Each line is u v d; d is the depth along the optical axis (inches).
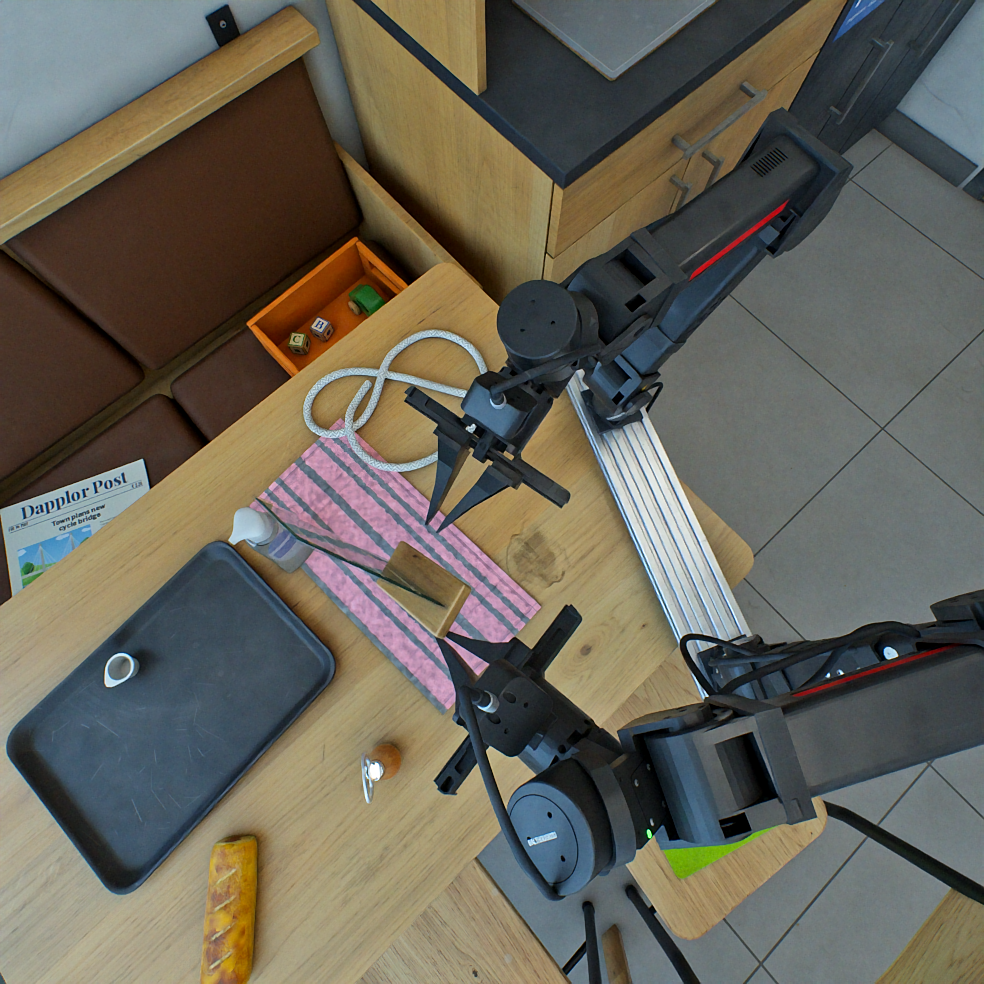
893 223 74.27
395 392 36.85
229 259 46.41
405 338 37.91
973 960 27.65
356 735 31.23
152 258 42.24
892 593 61.33
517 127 32.73
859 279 72.05
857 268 72.50
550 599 33.11
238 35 37.84
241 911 27.89
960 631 17.30
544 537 34.11
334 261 47.70
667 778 14.69
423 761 30.82
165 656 32.36
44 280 39.59
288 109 41.47
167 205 40.43
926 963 29.13
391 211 46.60
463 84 33.74
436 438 35.94
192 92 36.62
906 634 16.75
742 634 31.30
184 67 37.29
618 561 33.66
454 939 38.05
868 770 14.05
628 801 14.35
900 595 61.26
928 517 63.55
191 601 33.20
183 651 32.43
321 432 35.51
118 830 29.98
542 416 20.82
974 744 14.08
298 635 32.58
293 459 35.69
